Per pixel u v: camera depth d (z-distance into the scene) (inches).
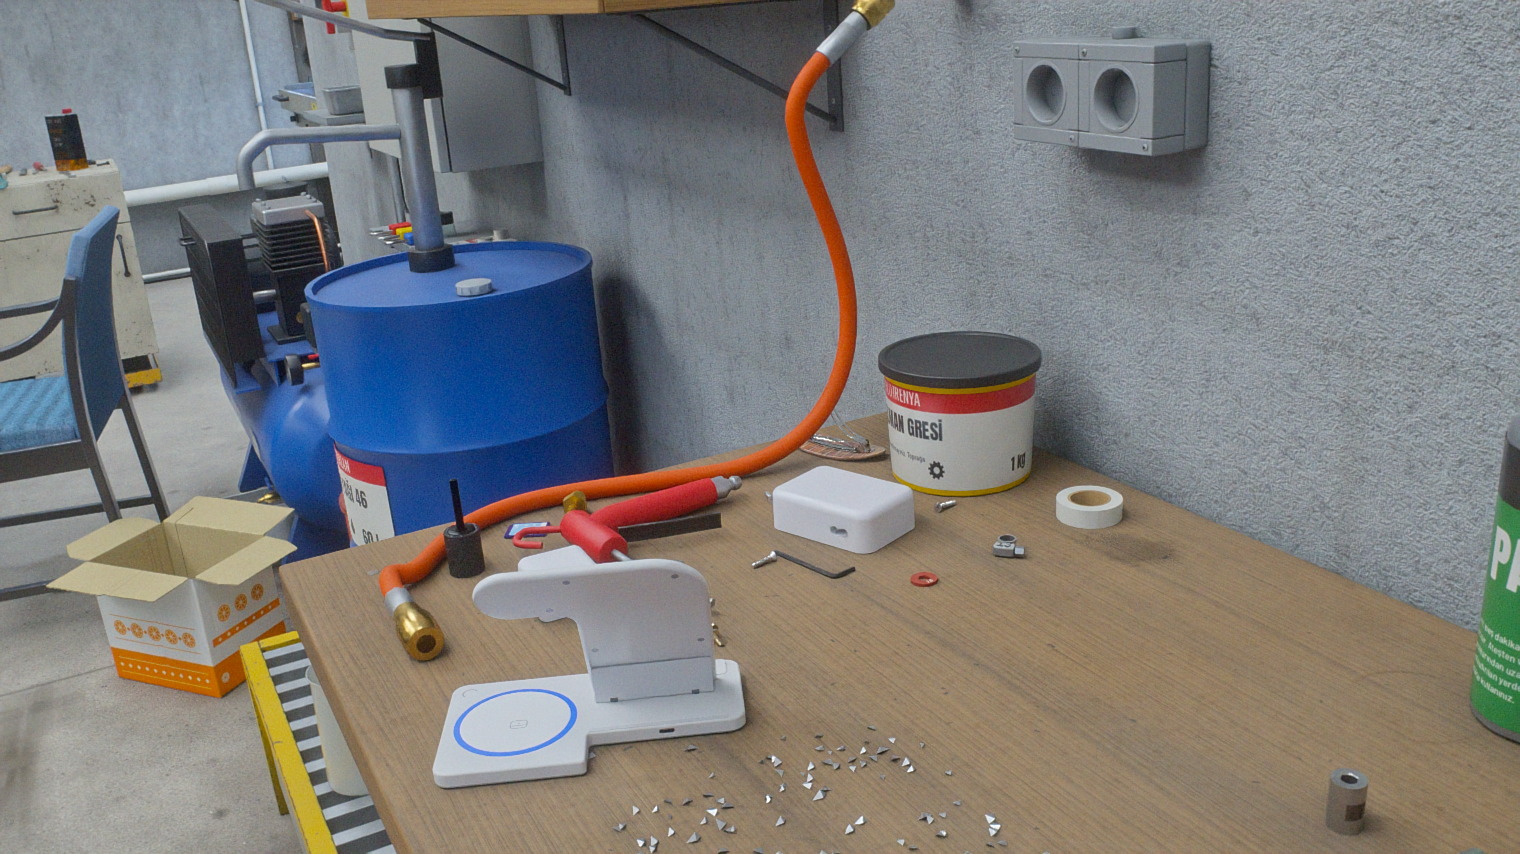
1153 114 33.19
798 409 58.70
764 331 59.99
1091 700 28.42
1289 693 28.08
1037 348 40.18
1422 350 30.05
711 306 64.51
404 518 68.07
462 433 66.16
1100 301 39.54
